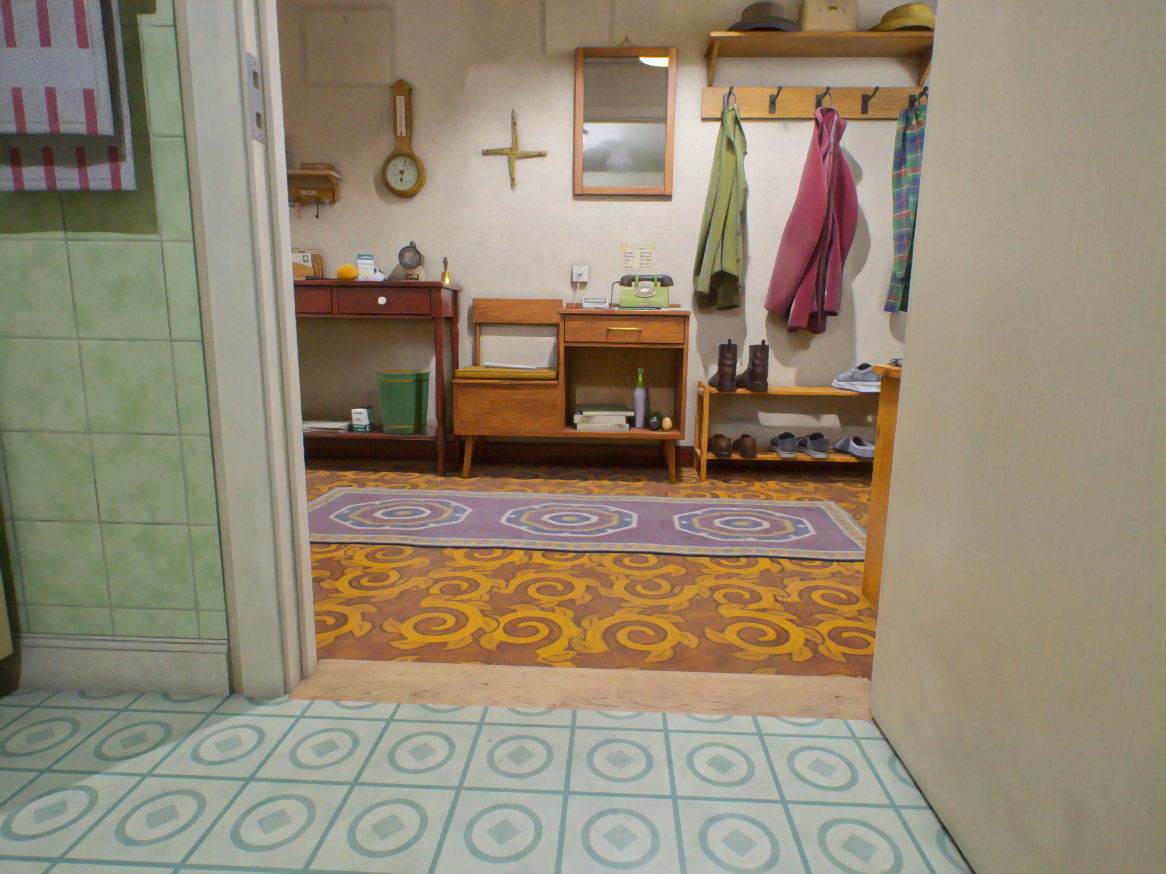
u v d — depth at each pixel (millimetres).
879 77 2692
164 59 962
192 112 979
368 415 2808
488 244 2872
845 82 2701
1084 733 601
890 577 1023
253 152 986
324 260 2914
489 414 2633
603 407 2798
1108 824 570
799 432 2960
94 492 1084
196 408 1052
